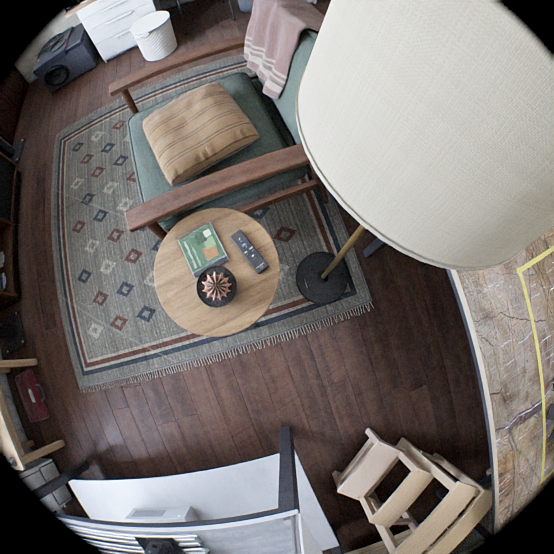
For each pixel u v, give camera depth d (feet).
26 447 3.815
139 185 3.732
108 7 4.114
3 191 4.459
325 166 0.878
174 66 3.527
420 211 0.703
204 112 3.365
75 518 1.838
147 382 4.588
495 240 0.674
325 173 0.898
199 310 3.124
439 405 4.547
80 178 5.246
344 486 3.675
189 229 3.278
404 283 4.934
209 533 1.791
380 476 3.700
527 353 2.279
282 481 2.590
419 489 3.029
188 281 3.177
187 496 3.523
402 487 3.047
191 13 6.290
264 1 2.577
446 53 0.350
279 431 4.484
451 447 4.379
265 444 4.437
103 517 3.294
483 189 0.529
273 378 4.647
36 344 4.619
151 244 4.996
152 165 3.700
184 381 4.612
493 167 0.466
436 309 4.857
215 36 6.009
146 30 4.799
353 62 0.545
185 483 3.571
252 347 4.733
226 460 4.365
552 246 2.486
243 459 4.377
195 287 3.166
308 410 4.555
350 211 0.899
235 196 4.049
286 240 5.025
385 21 0.397
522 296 2.384
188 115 3.392
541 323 2.332
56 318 4.736
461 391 4.585
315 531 3.423
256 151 3.728
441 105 0.440
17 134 5.609
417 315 4.838
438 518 2.327
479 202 0.567
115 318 4.756
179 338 4.722
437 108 0.451
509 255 0.801
